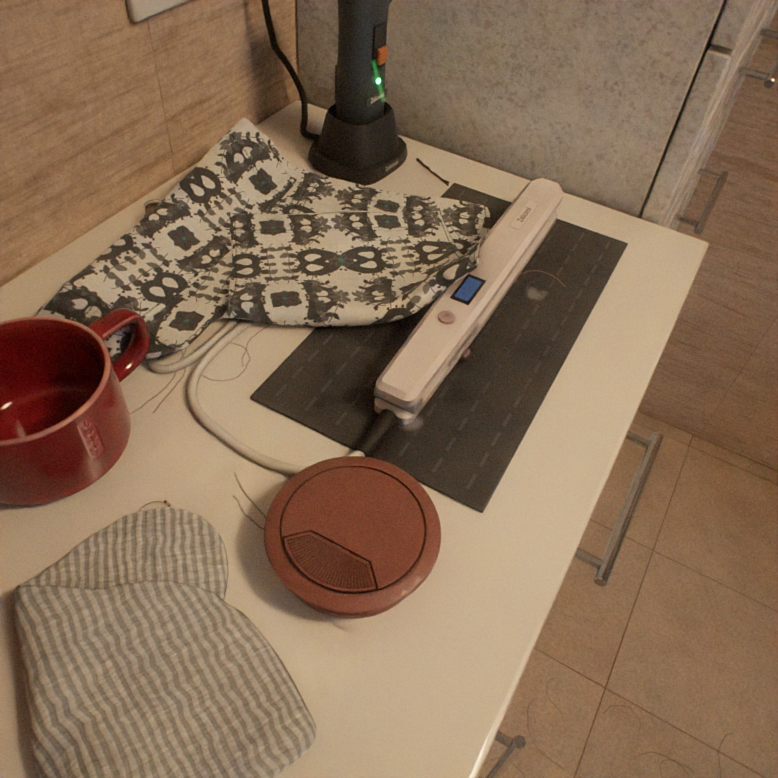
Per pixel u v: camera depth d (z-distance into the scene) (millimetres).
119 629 314
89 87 482
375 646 329
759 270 1209
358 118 575
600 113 561
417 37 599
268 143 570
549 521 383
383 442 409
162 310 465
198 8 539
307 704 310
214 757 282
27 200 476
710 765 1065
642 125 550
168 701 295
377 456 401
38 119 458
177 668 307
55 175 488
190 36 544
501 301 503
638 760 1063
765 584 1280
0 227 466
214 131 616
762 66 1014
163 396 425
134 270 477
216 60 581
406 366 411
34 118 455
